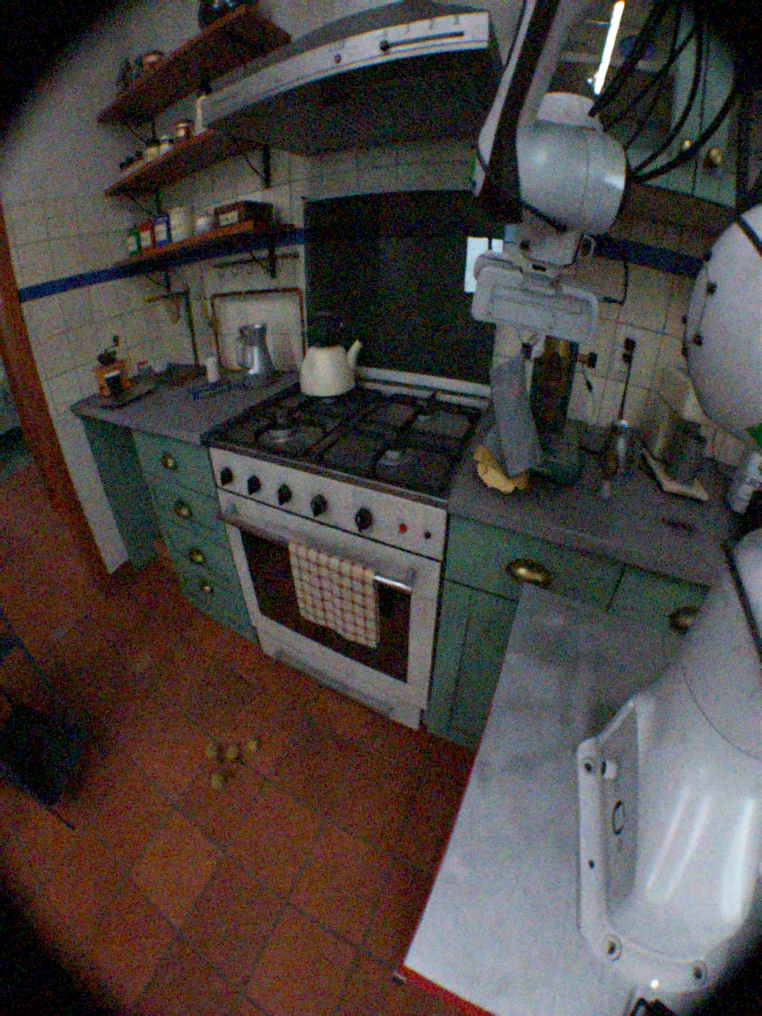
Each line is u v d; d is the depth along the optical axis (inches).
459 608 32.62
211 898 30.23
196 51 30.88
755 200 4.65
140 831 34.03
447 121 29.63
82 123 37.37
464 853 9.50
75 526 55.02
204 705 49.48
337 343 44.01
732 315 4.29
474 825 10.16
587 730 12.47
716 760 6.54
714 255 4.70
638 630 16.17
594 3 5.87
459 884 8.80
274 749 45.59
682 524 24.91
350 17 23.92
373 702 45.12
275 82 22.28
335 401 47.44
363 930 29.76
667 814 6.97
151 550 73.47
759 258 3.68
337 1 24.20
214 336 60.91
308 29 32.23
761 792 5.93
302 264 48.32
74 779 36.50
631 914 6.53
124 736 43.31
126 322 57.88
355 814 39.72
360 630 35.87
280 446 36.73
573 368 31.76
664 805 7.14
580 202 11.37
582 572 25.88
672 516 25.84
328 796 41.26
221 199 48.04
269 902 31.03
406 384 50.42
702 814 6.39
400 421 42.35
